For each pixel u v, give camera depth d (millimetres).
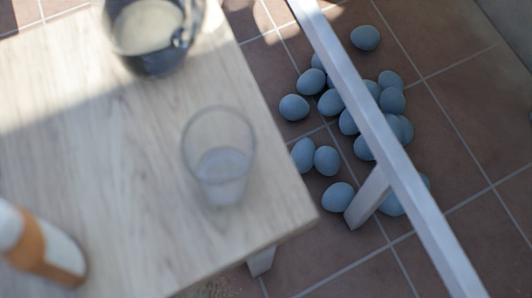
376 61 1074
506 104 1031
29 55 553
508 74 1066
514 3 1055
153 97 531
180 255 453
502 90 1047
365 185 732
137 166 493
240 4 1139
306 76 987
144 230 463
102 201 476
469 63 1077
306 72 995
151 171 491
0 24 1098
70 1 1133
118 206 474
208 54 559
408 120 947
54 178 485
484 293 540
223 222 468
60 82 537
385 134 629
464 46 1098
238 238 462
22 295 434
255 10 1132
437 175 952
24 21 1103
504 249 888
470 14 1142
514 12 1063
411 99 1031
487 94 1041
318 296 843
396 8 1144
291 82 1044
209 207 475
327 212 913
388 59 1077
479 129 1001
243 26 1110
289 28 1110
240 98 533
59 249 380
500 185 945
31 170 489
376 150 645
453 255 559
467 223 909
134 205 474
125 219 468
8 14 1112
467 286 543
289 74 1053
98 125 514
